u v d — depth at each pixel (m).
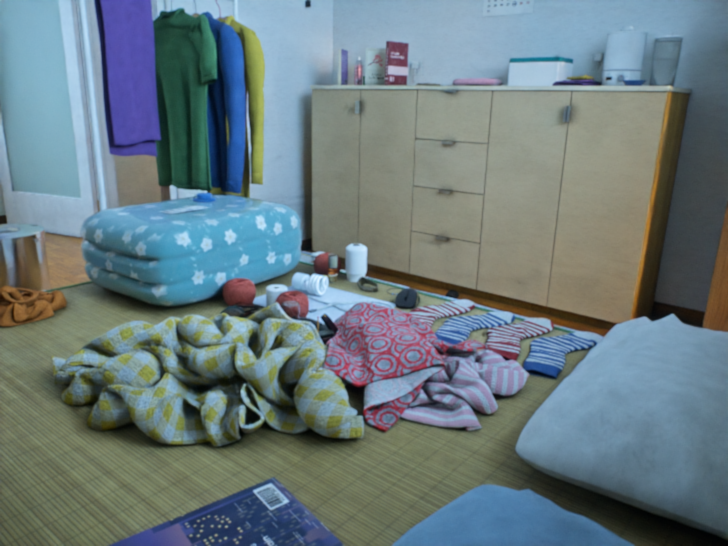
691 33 2.698
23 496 0.804
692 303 2.930
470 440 0.962
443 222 3.266
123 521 0.761
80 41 4.010
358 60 3.808
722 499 0.710
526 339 1.381
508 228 3.023
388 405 1.031
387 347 1.115
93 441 0.935
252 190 3.751
